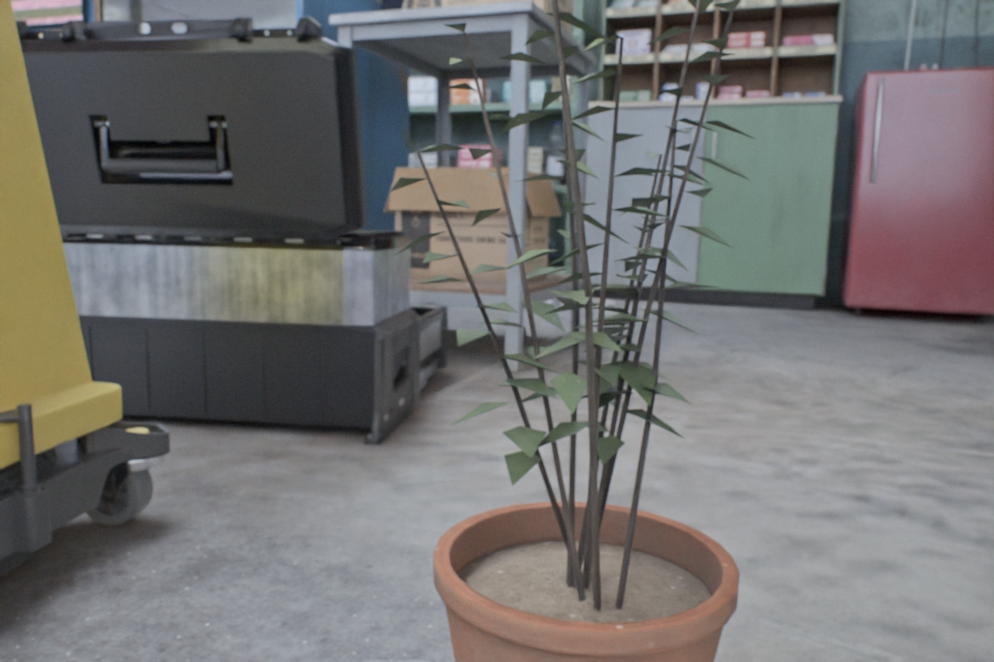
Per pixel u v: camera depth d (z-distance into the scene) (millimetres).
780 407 1410
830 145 2866
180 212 1057
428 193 1860
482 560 458
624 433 1216
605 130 3136
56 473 703
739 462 1082
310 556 757
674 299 3184
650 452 1120
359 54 1997
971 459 1129
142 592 679
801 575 739
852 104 3197
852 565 763
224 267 1137
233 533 807
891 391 1566
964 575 746
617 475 1016
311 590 689
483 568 446
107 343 1179
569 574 417
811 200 2911
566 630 340
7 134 688
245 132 1007
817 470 1054
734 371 1740
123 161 1038
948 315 2927
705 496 945
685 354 1949
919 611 674
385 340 1130
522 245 1655
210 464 1026
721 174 3007
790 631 637
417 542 795
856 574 743
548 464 1055
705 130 3015
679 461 1081
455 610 375
